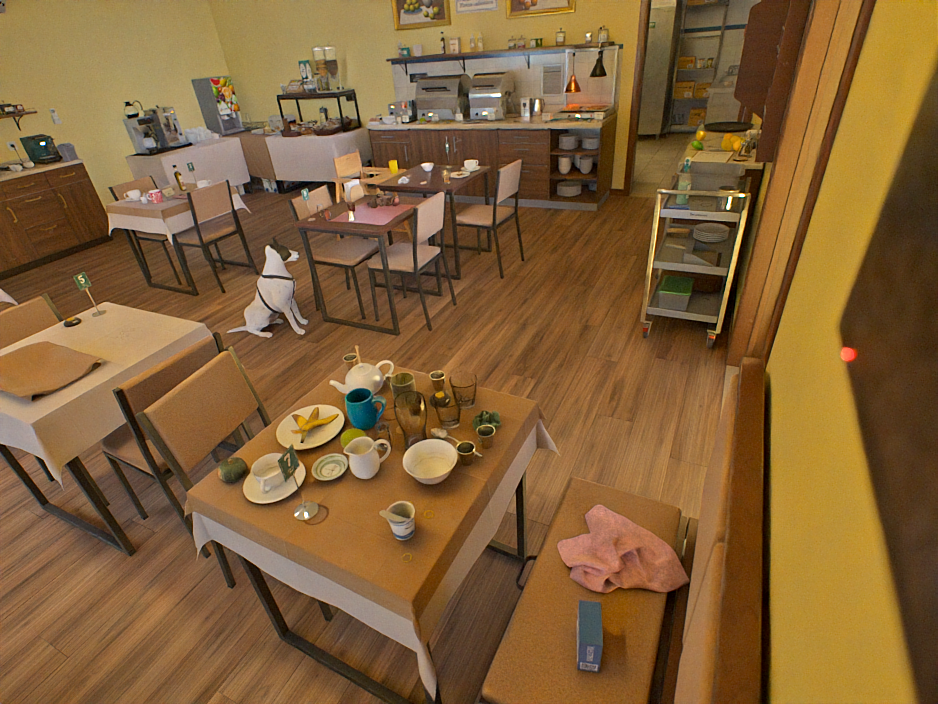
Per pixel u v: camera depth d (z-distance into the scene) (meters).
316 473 1.343
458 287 4.056
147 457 1.798
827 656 0.476
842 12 1.940
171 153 6.196
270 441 1.489
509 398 1.570
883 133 0.651
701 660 0.706
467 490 1.270
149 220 4.013
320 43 6.466
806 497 0.661
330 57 6.505
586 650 1.116
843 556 0.488
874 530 0.430
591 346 3.169
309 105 7.020
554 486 2.237
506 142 5.367
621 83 5.201
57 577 2.045
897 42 0.674
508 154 5.424
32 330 2.311
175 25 6.564
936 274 0.216
